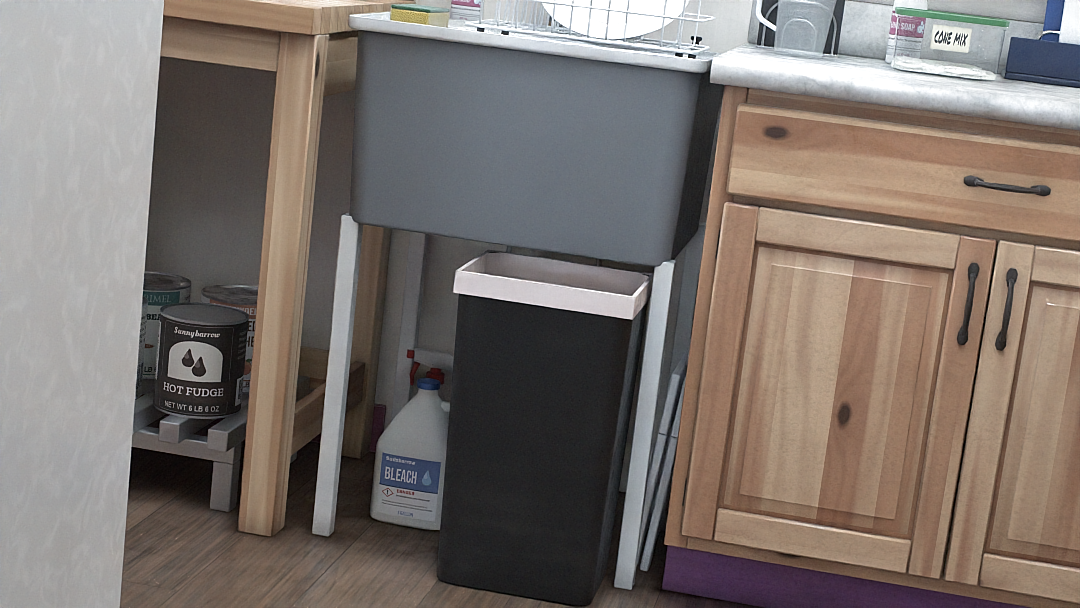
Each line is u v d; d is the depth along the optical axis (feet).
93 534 5.494
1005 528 9.726
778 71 9.485
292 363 10.443
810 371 9.769
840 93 9.437
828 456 9.828
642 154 9.893
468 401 9.917
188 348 10.782
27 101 4.661
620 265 11.955
